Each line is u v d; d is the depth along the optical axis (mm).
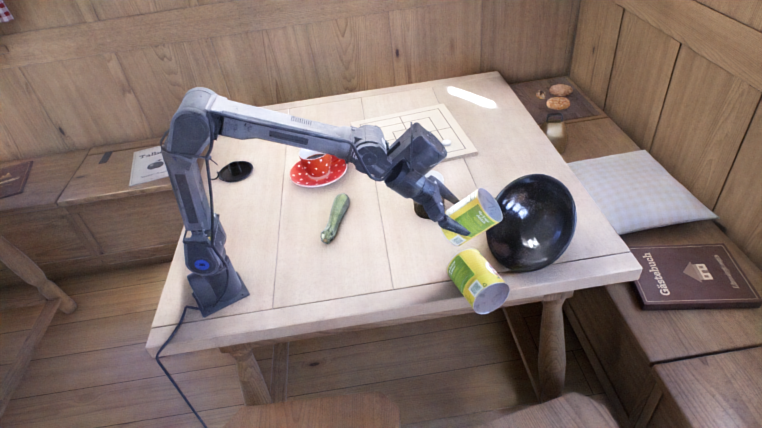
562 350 1232
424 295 948
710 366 1091
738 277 1241
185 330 944
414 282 977
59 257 2134
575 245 1008
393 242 1074
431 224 1106
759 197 1267
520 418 1048
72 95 2071
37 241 2065
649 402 1221
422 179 849
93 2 1854
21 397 1770
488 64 2196
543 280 945
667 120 1600
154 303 2063
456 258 918
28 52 1934
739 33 1239
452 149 1313
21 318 2078
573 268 960
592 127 1901
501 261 980
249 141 1490
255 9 1932
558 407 1057
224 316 964
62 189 1974
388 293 962
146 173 1986
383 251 1055
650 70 1649
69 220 2010
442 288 957
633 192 1417
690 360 1108
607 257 973
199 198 834
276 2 1925
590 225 1049
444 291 951
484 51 2154
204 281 945
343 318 933
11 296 2190
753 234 1307
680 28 1457
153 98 2122
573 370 1621
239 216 1206
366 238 1094
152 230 2099
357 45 2078
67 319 2045
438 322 1831
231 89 2137
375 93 1652
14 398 1770
